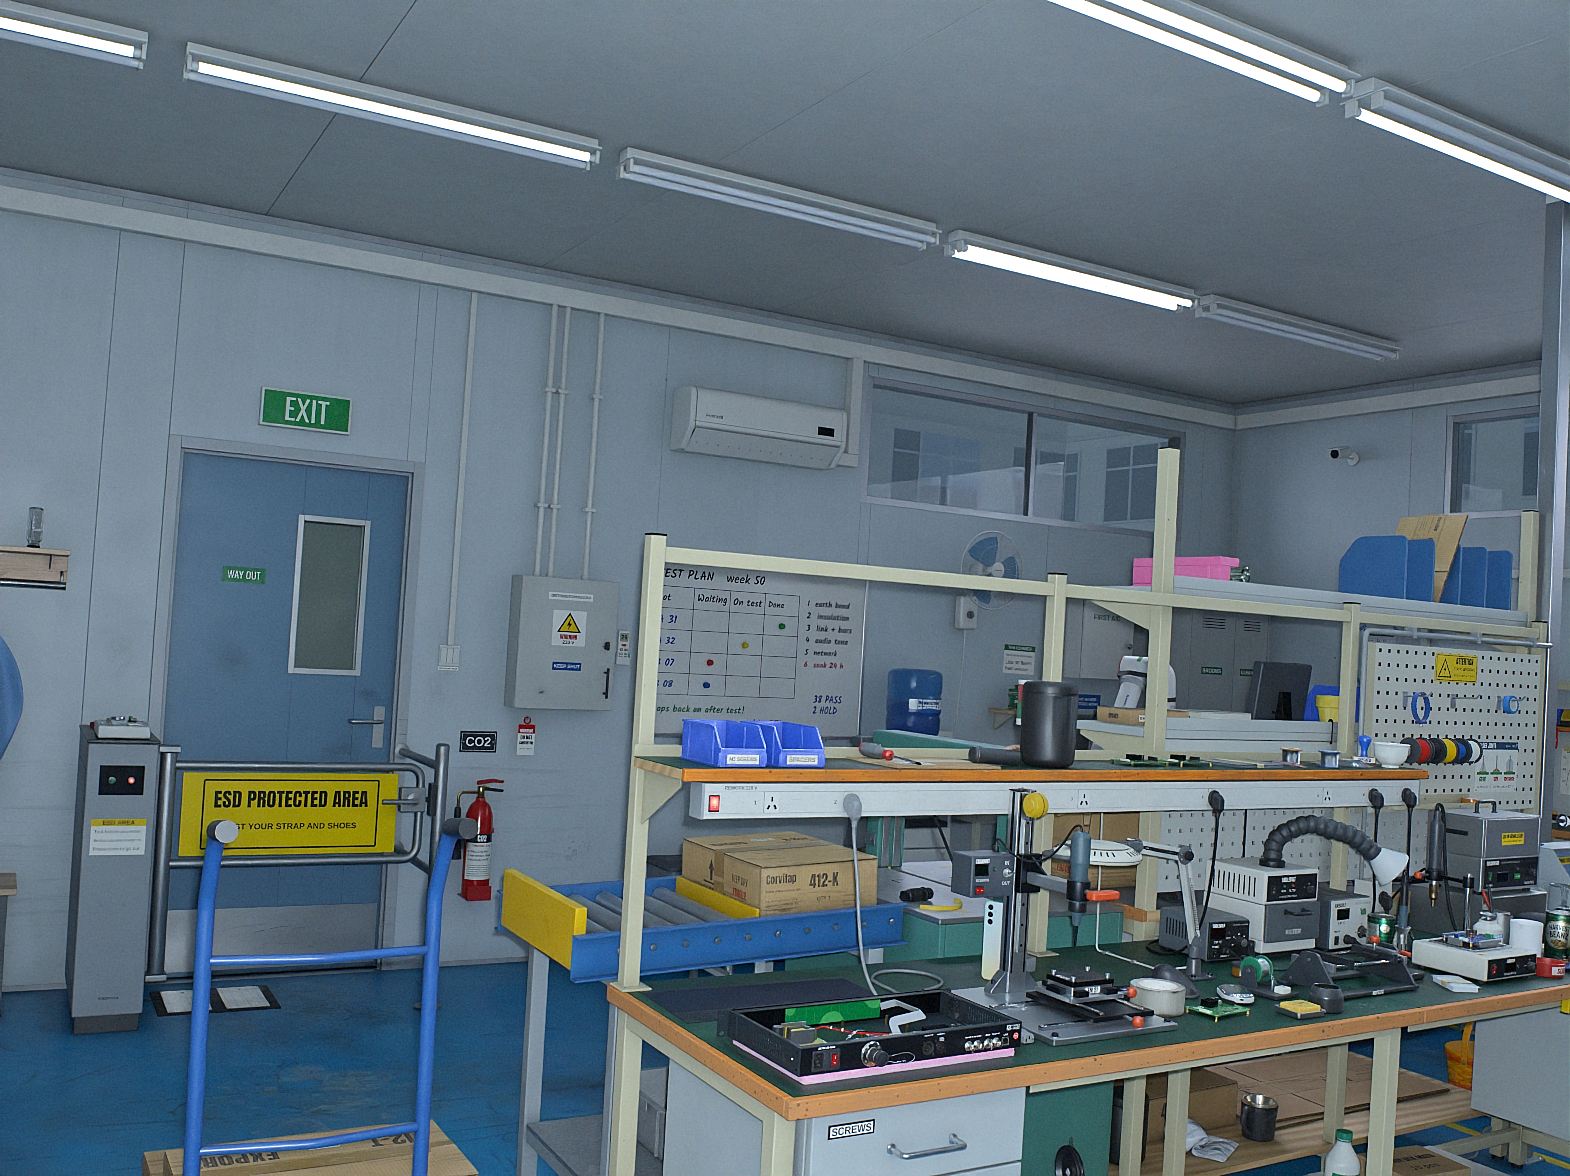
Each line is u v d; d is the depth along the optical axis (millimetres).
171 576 5202
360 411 5546
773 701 6502
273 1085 4138
